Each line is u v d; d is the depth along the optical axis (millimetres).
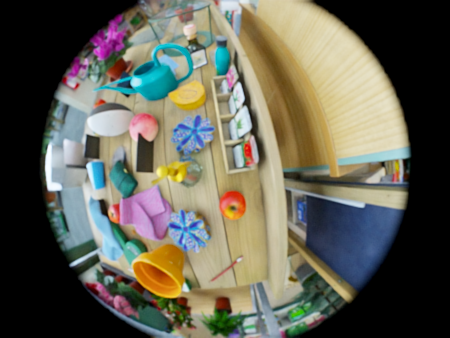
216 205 306
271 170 215
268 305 219
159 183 309
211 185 309
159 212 287
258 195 308
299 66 280
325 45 136
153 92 279
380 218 128
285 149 604
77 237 1002
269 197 246
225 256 296
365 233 176
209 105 323
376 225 137
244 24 507
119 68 278
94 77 197
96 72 189
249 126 225
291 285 644
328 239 375
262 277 288
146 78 226
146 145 271
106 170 311
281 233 204
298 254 670
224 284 287
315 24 109
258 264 293
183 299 412
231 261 299
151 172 294
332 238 349
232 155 308
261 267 292
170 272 174
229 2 1464
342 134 217
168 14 679
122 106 229
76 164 820
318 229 466
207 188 309
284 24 211
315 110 296
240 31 634
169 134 318
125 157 312
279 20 215
